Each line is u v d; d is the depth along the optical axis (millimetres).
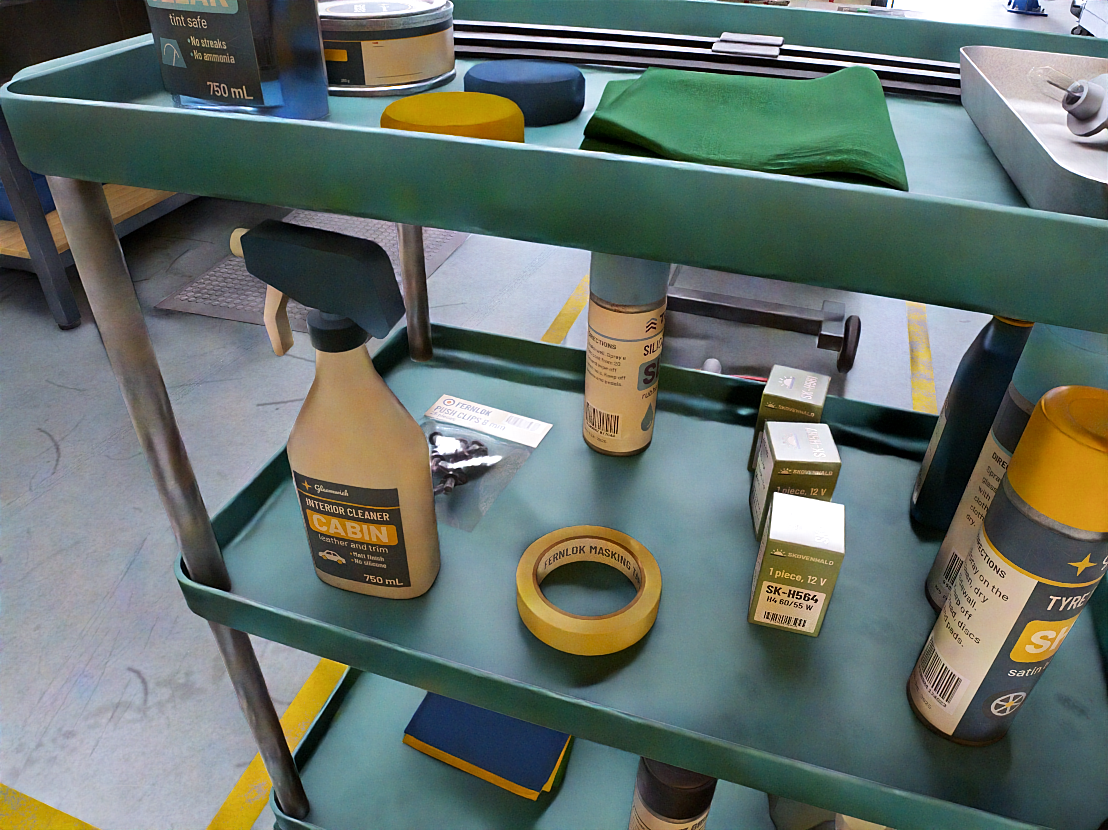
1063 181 263
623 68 537
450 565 609
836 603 583
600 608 577
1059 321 262
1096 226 242
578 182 290
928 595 585
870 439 746
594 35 569
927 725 497
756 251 283
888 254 268
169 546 1293
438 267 2153
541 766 788
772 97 422
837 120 372
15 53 2287
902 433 744
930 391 1697
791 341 1861
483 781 810
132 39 499
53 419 1572
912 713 507
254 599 578
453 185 307
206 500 1385
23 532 1311
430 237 2292
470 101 377
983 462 513
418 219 321
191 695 1065
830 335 1644
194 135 332
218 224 2390
